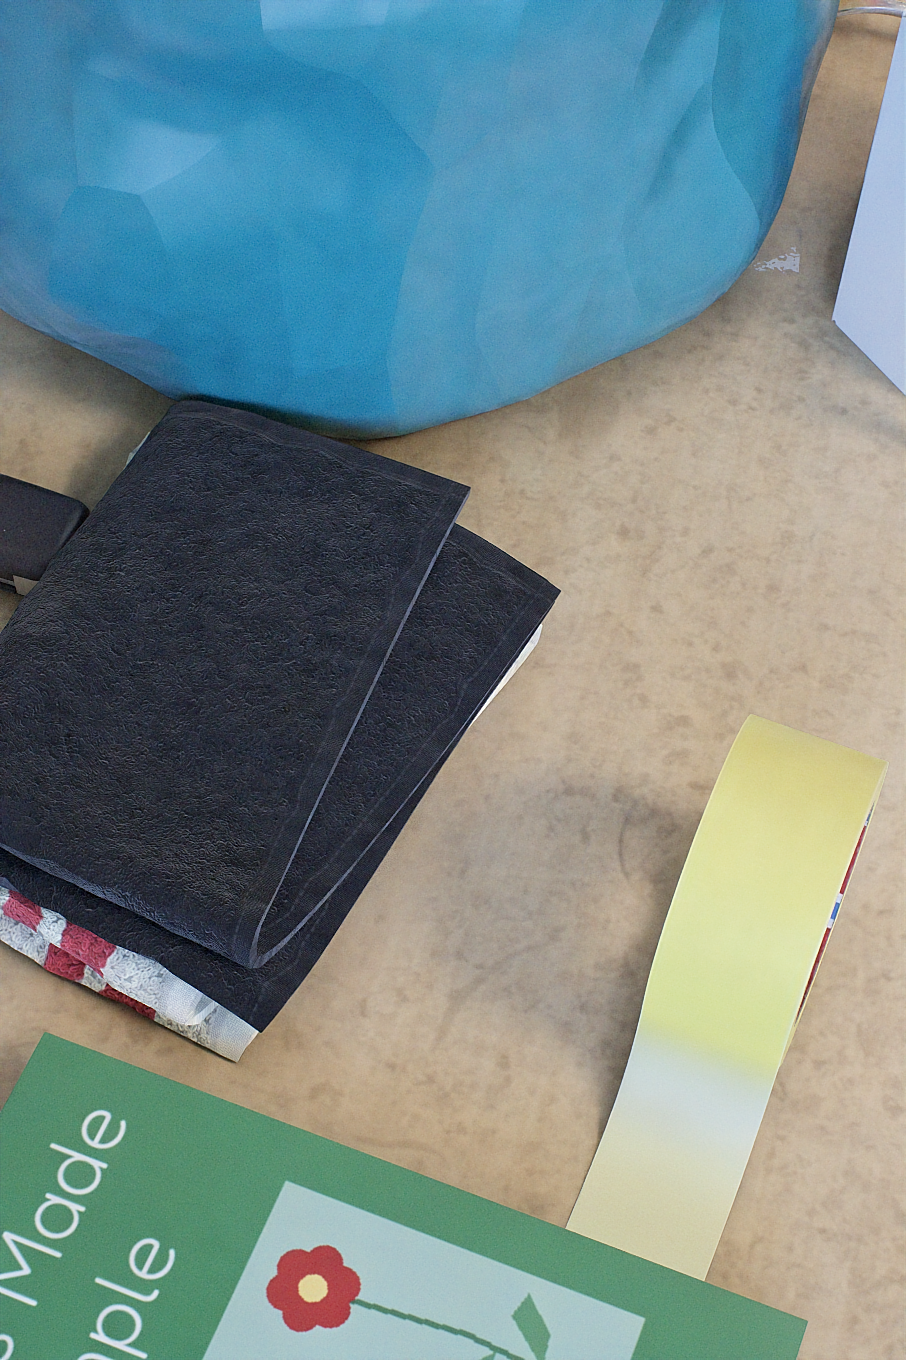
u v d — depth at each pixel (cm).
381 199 74.0
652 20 73.0
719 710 78.7
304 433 80.4
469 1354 64.4
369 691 74.8
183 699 74.2
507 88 71.9
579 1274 65.8
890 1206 69.3
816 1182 69.6
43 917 71.2
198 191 73.1
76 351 86.4
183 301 76.4
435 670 76.0
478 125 72.8
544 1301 65.3
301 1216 66.4
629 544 82.4
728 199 82.4
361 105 71.2
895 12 95.4
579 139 75.2
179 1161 67.2
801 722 78.6
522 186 75.5
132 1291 65.1
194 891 69.5
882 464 84.8
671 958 66.5
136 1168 67.1
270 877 70.7
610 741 77.9
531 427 85.2
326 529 78.1
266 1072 70.9
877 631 80.7
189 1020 70.2
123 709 73.8
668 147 78.9
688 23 75.9
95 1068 68.7
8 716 72.1
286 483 79.1
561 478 83.9
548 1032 72.0
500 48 70.6
